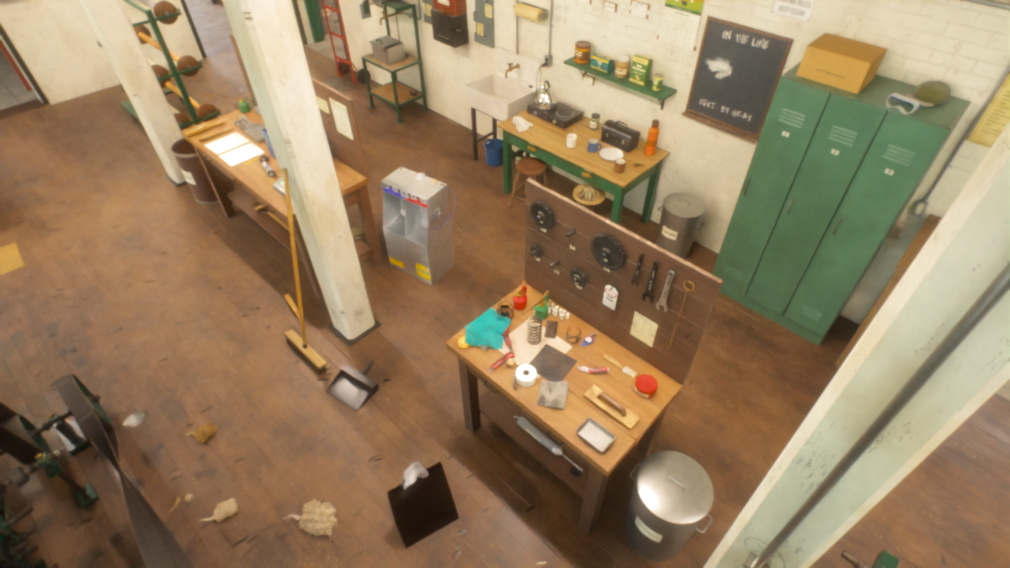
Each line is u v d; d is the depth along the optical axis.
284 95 2.814
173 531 3.131
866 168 3.259
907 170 3.116
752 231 4.010
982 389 1.089
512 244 4.953
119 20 4.555
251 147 4.428
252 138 4.532
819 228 3.648
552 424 2.652
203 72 7.456
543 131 4.916
